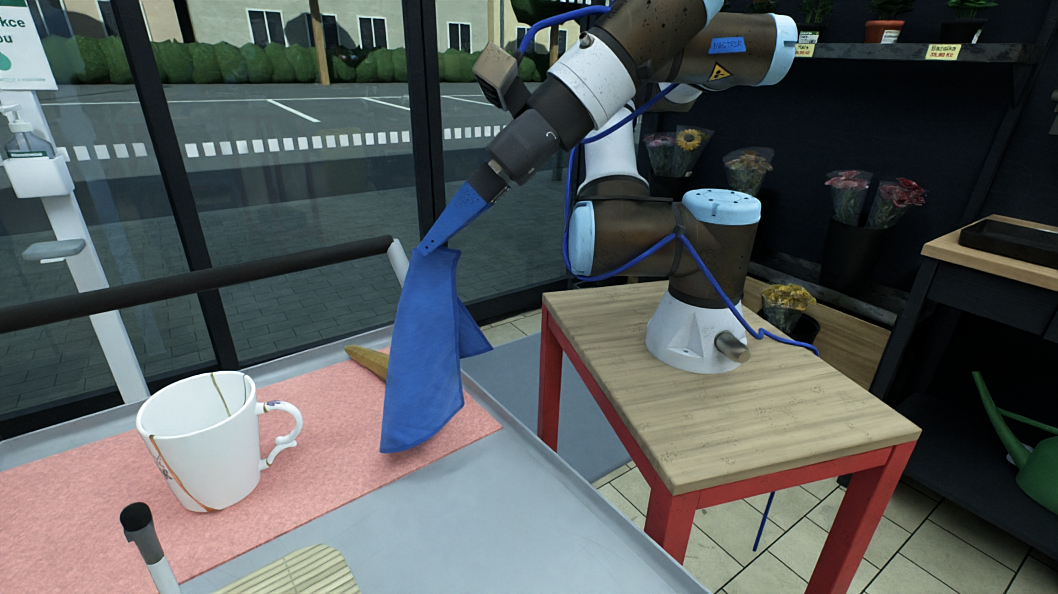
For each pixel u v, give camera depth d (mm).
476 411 592
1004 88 1502
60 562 406
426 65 1961
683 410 553
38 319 529
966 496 1406
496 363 2254
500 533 446
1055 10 1361
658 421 535
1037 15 1412
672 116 2502
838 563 624
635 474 1686
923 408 1762
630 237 560
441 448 535
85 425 542
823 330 1829
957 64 1576
